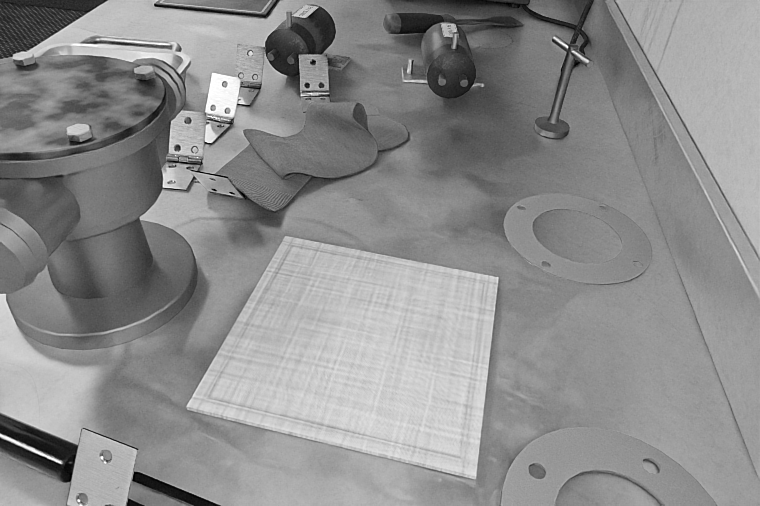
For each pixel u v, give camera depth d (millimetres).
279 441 316
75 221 297
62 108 304
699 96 488
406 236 458
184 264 398
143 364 349
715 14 478
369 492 297
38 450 285
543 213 493
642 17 657
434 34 651
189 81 642
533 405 344
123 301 366
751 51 415
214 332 371
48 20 3221
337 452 313
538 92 677
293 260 422
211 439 314
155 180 342
